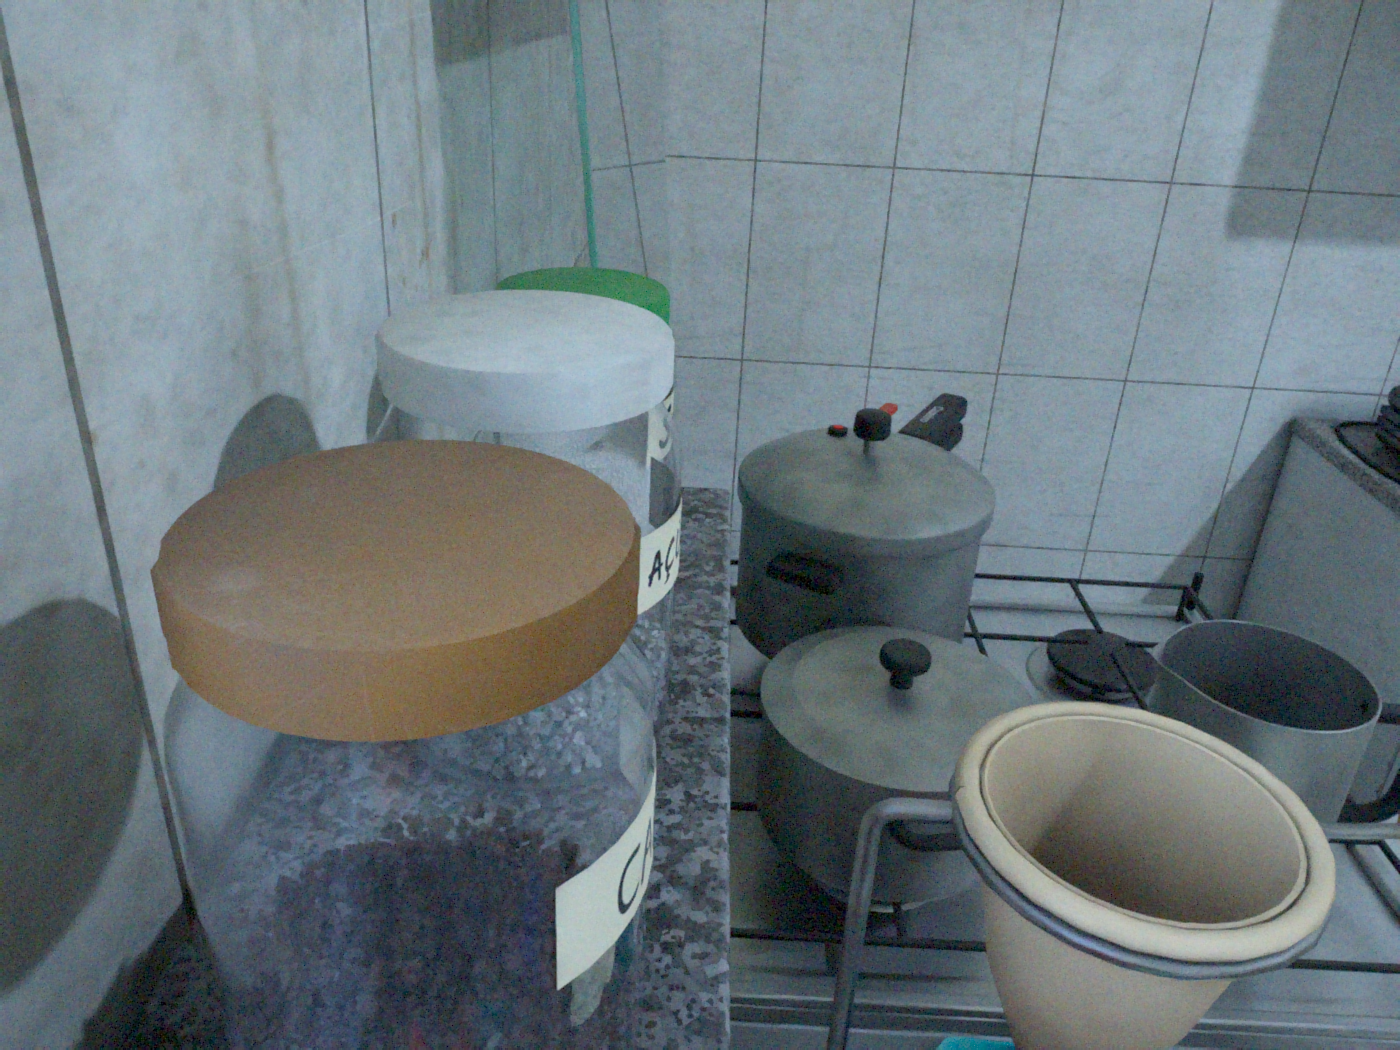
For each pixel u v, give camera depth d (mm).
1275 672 765
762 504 872
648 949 243
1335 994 691
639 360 253
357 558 158
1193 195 1550
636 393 255
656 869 265
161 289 235
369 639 139
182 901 260
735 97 1514
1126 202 1558
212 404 262
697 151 1548
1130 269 1600
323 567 156
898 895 681
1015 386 1686
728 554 418
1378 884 776
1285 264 1589
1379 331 1627
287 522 168
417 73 421
